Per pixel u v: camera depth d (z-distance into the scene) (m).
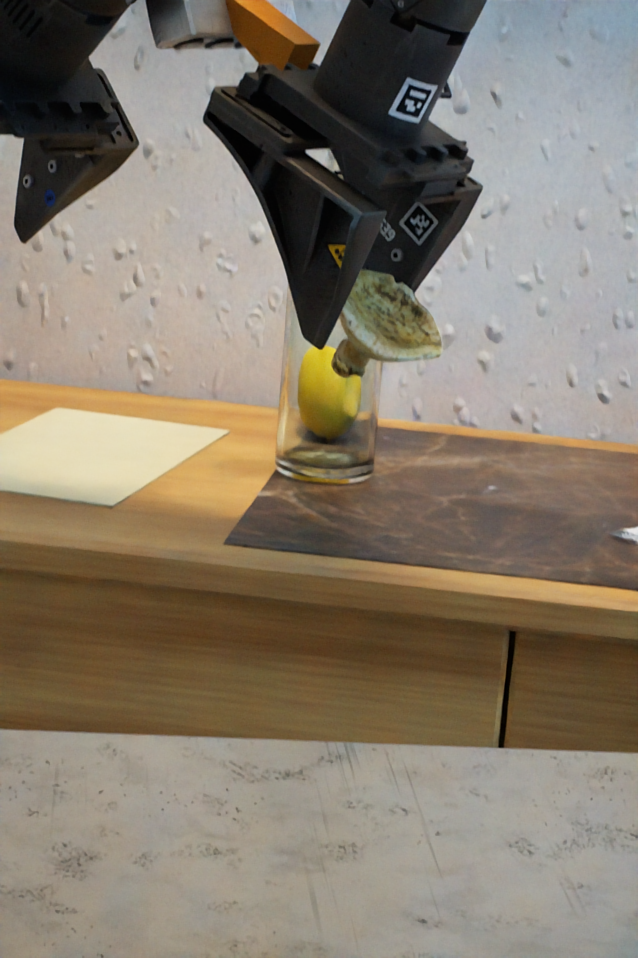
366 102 0.966
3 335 1.417
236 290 1.388
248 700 1.067
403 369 1.384
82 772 0.850
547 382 1.373
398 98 0.965
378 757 0.892
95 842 0.785
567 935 0.738
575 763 0.903
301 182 0.981
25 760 0.858
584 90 1.328
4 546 1.045
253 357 1.397
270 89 0.981
